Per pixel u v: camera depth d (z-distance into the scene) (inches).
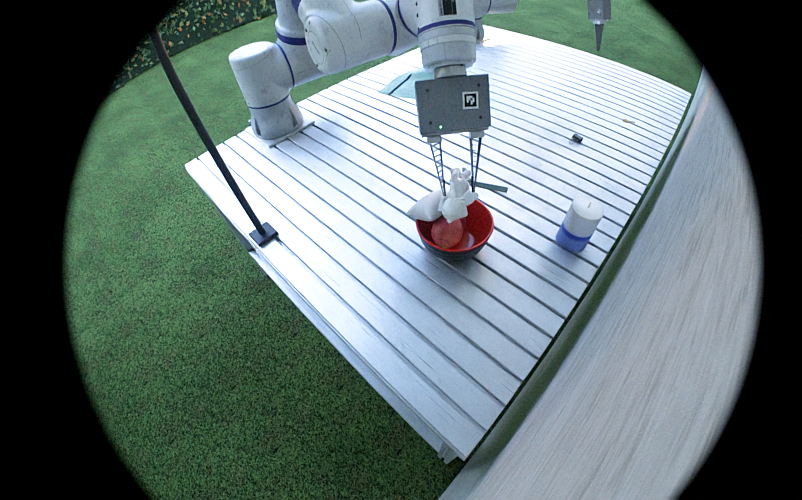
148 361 53.47
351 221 32.94
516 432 21.31
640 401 6.48
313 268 29.02
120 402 48.51
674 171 33.14
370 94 49.48
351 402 48.48
